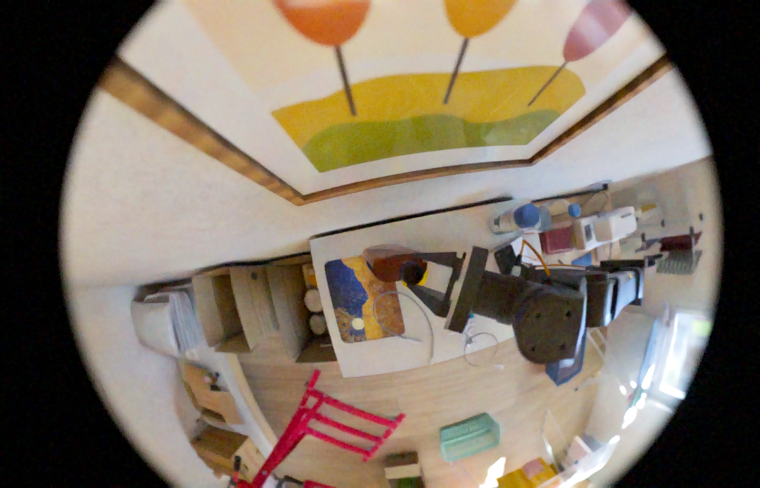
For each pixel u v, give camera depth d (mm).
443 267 644
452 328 221
